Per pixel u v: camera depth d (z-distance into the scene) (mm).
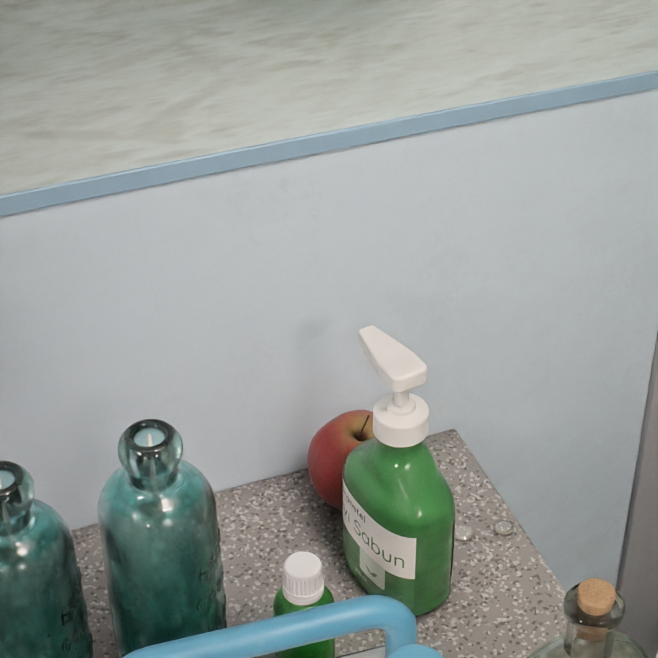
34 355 835
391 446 820
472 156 890
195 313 867
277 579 887
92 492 908
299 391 934
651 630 1238
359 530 855
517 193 920
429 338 956
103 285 829
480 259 937
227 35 777
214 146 811
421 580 846
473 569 900
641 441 1100
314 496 947
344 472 861
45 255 803
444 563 850
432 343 960
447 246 920
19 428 858
